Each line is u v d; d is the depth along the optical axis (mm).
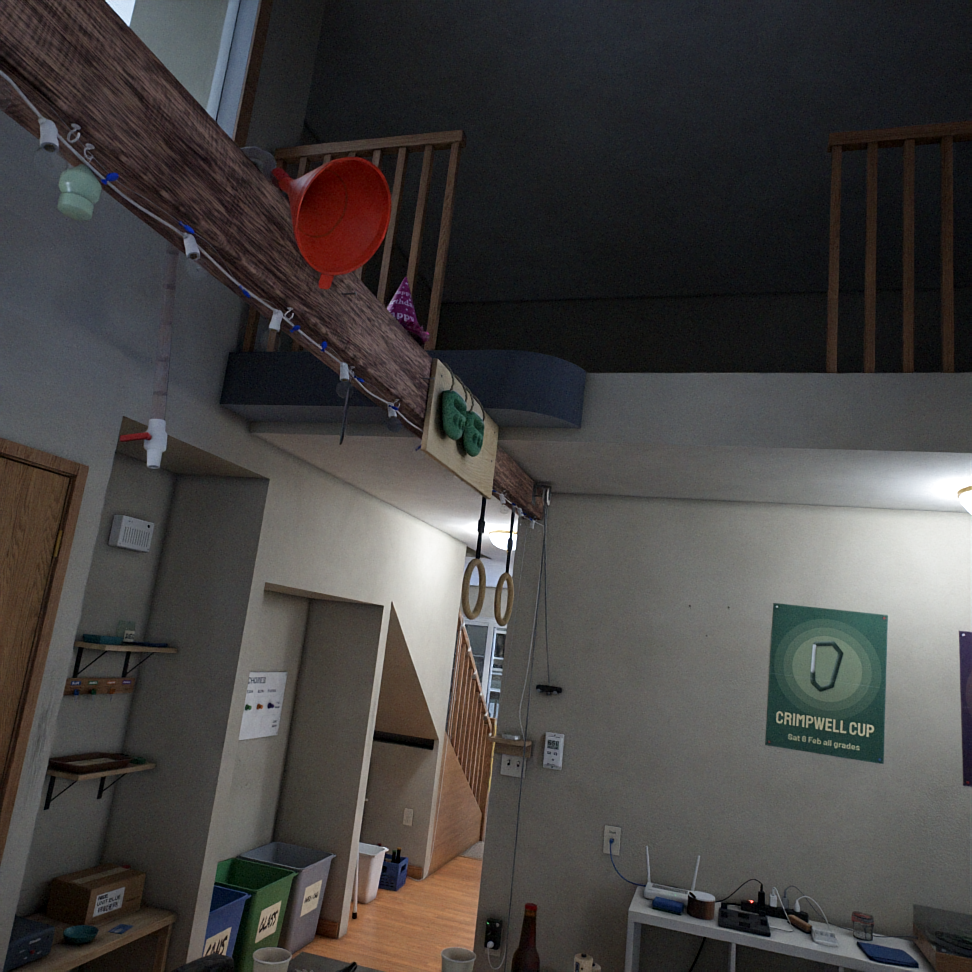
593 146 5102
